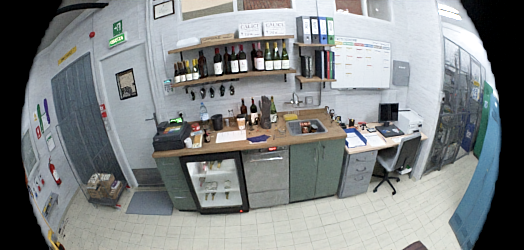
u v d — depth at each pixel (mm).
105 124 2254
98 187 2234
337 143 2037
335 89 2382
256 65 2082
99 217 2108
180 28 1905
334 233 1950
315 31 1814
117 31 1757
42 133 1590
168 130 2015
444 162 2352
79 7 960
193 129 2296
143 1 1653
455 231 1222
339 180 2345
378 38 2084
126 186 2638
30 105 1083
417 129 2155
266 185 2206
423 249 685
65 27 1328
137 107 2303
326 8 1914
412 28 1889
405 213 1926
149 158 2657
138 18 1750
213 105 2360
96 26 1630
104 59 1925
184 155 1957
